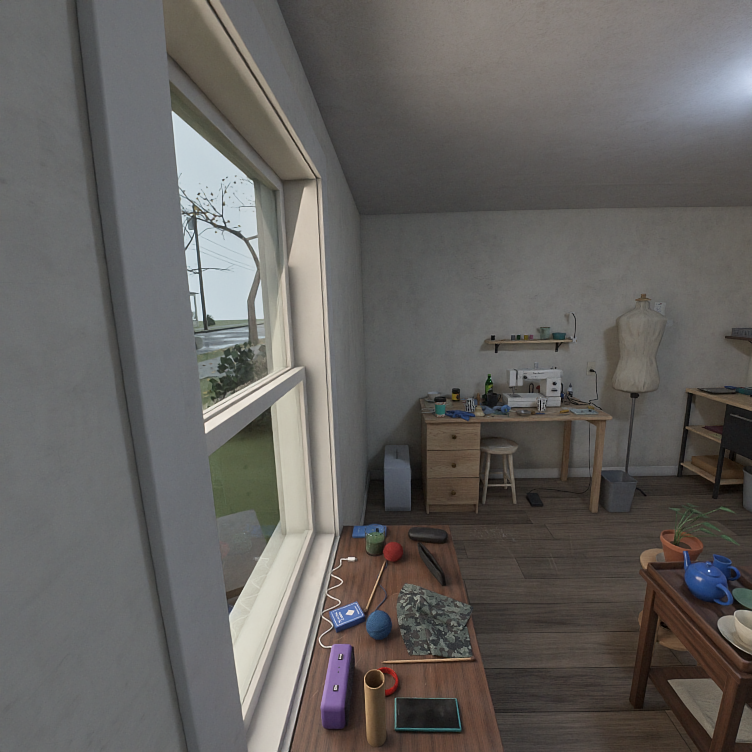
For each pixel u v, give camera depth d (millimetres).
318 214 1306
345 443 1894
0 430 239
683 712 1190
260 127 900
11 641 240
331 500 1495
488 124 1491
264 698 866
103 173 319
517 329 3064
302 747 779
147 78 364
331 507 1501
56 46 280
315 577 1271
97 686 309
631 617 1780
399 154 1776
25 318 258
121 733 333
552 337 3065
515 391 3158
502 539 2433
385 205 2681
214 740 468
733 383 3074
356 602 1157
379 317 3090
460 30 962
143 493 373
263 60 706
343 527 1596
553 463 3260
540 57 1075
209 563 474
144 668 369
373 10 888
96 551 316
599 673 1510
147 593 380
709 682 1279
